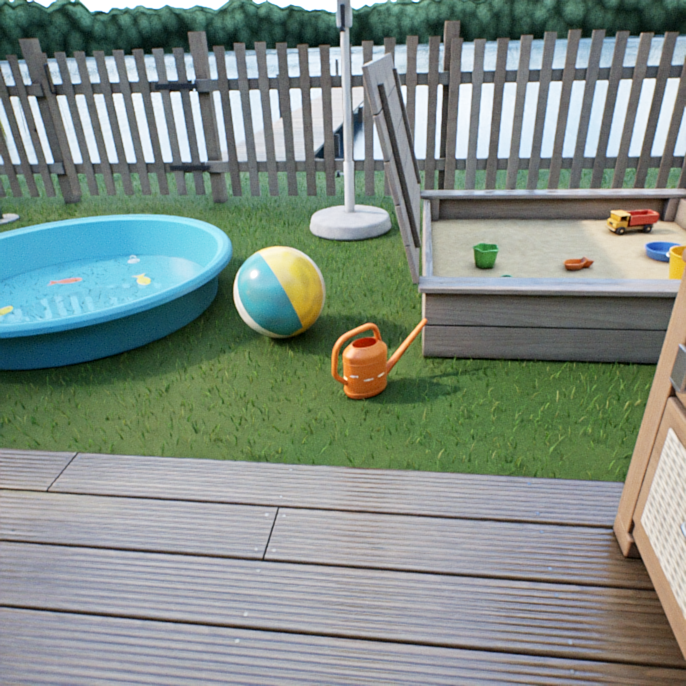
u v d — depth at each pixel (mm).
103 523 1242
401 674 924
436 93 3220
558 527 1187
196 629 1008
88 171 3694
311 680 921
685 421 880
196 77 3376
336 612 1028
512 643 965
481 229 2600
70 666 957
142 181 3684
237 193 3647
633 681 901
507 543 1154
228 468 1388
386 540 1172
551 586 1061
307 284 1830
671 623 925
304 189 4164
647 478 1011
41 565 1147
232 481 1346
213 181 3676
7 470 1408
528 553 1132
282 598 1060
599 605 1023
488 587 1066
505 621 1001
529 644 964
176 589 1086
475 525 1200
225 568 1123
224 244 2308
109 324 1841
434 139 3342
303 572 1110
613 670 918
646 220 2436
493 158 3355
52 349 1811
